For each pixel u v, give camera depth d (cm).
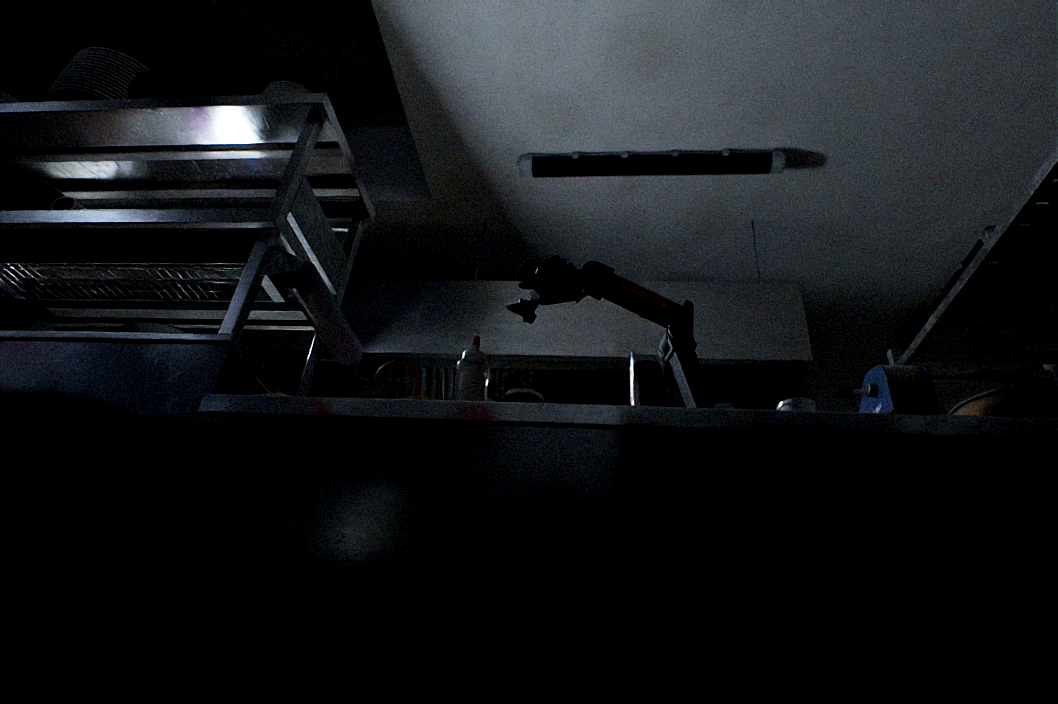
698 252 365.2
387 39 269.7
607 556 91.0
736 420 99.5
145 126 161.7
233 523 27.4
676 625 85.4
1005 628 81.6
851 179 312.3
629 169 307.4
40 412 27.9
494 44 267.7
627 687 82.1
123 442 30.5
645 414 101.5
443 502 97.5
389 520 96.8
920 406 101.0
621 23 255.7
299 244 141.8
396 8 258.0
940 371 187.1
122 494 25.7
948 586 84.8
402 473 100.7
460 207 350.2
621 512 94.2
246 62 326.1
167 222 134.4
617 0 248.1
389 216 360.7
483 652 85.8
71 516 24.8
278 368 400.8
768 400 359.9
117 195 184.6
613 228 354.3
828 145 296.7
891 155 298.6
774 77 270.1
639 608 86.9
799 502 92.5
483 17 258.2
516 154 316.0
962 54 255.1
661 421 100.6
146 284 158.3
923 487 92.0
